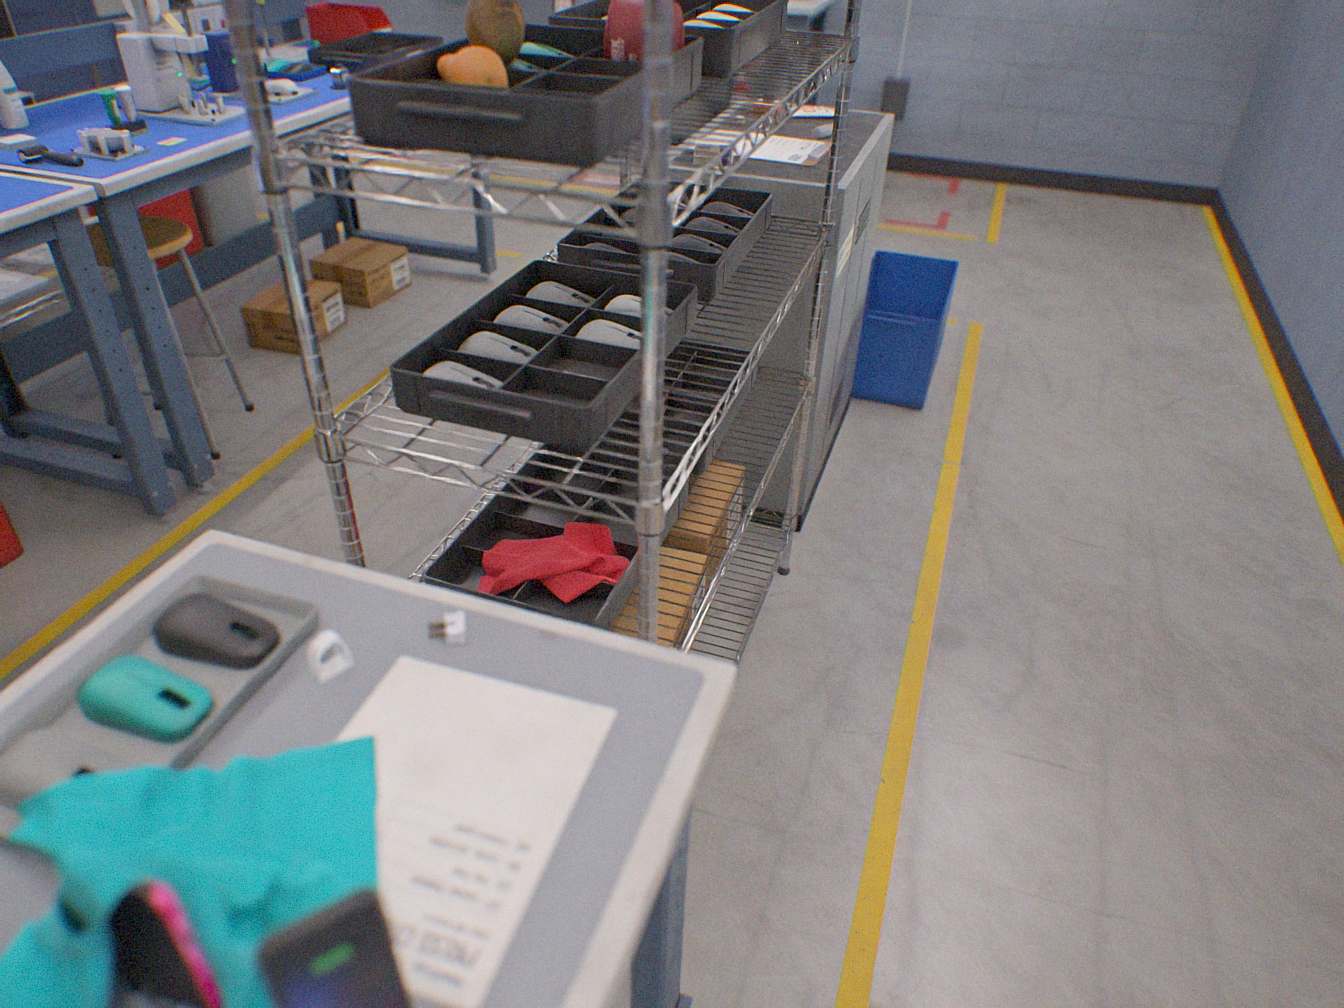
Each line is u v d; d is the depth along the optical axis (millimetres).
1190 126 4836
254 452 2809
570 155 946
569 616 1312
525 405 1134
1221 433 3023
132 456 2371
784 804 1812
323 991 540
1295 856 1741
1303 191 3578
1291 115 3939
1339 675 2132
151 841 671
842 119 1750
